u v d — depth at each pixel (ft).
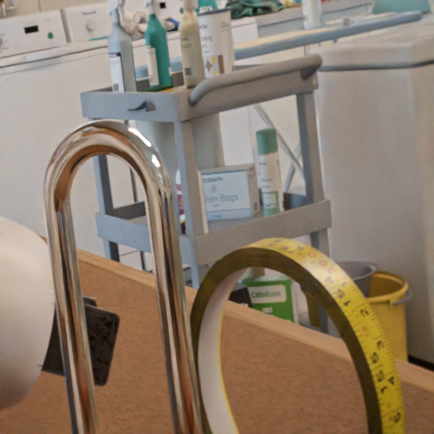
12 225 1.138
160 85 10.860
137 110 9.808
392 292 10.917
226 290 1.318
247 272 10.561
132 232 10.346
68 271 0.939
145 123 10.828
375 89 10.879
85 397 0.952
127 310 2.340
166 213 0.895
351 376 1.745
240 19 18.097
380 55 10.725
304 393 1.709
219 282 1.286
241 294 9.832
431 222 10.527
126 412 1.761
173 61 12.081
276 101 18.182
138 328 2.198
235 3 18.443
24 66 15.529
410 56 10.332
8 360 1.057
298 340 1.960
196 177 9.272
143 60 16.316
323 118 11.765
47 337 1.074
